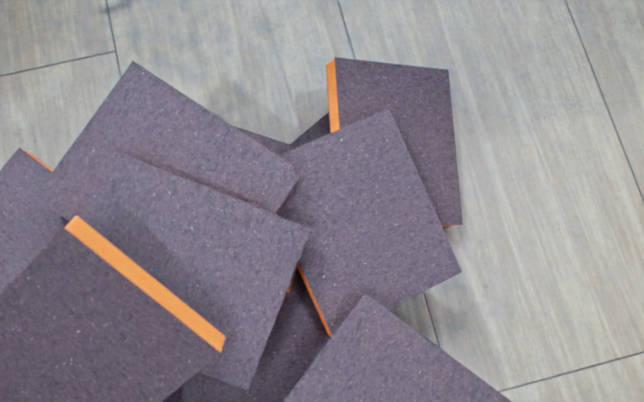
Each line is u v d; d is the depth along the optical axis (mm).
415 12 471
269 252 321
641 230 433
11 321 279
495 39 467
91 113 445
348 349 325
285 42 462
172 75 454
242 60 458
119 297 272
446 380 324
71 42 458
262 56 459
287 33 464
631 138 449
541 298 420
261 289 318
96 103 447
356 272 358
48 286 270
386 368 323
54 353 287
